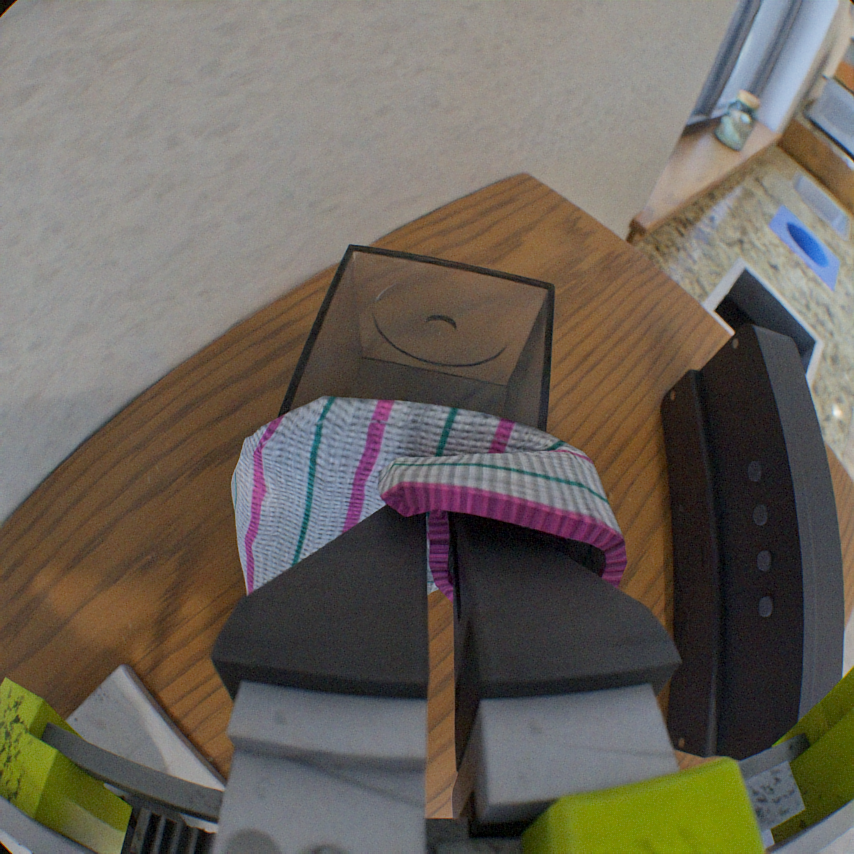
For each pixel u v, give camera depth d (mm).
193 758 132
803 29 643
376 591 62
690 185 699
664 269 692
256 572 137
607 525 74
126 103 99
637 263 278
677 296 269
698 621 160
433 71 184
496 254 265
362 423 109
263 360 221
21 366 136
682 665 162
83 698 139
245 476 128
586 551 93
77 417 183
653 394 233
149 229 150
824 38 623
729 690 132
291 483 122
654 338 250
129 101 100
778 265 770
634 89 316
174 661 156
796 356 152
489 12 165
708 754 123
